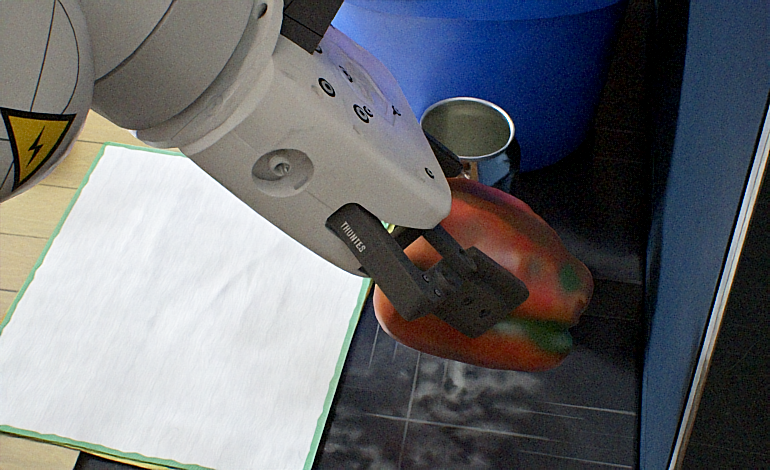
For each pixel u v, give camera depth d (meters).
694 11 0.759
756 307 0.521
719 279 0.543
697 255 0.615
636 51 1.021
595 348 0.813
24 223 0.879
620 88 0.990
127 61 0.422
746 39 0.544
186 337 0.812
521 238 0.559
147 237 0.868
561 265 0.562
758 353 0.539
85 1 0.403
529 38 0.818
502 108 0.862
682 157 0.729
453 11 0.777
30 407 0.771
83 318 0.819
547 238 0.566
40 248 0.864
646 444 0.734
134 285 0.838
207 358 0.801
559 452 0.759
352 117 0.467
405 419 0.774
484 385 0.792
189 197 0.897
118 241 0.866
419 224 0.490
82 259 0.854
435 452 0.758
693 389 0.582
